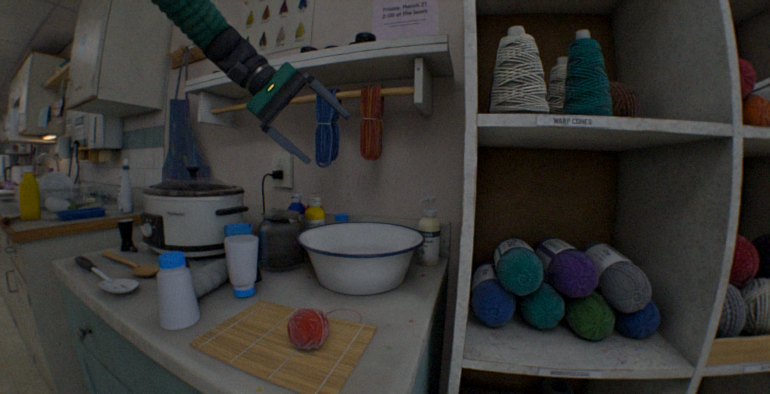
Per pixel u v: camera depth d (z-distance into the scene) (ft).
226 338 1.004
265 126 1.465
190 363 0.824
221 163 3.190
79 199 3.757
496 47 2.170
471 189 1.191
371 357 1.004
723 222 0.874
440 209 2.414
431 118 2.406
